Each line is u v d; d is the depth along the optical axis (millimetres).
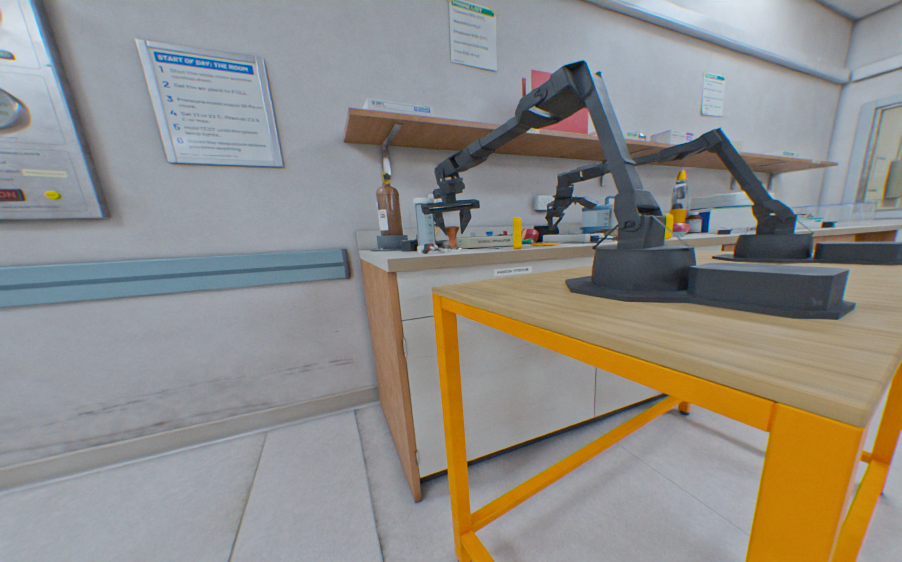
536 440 1063
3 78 769
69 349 943
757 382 182
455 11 1196
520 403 923
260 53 991
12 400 915
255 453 1067
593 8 1431
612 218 1323
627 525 755
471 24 1228
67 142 831
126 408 1024
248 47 977
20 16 761
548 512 799
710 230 1518
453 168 690
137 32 876
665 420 1157
